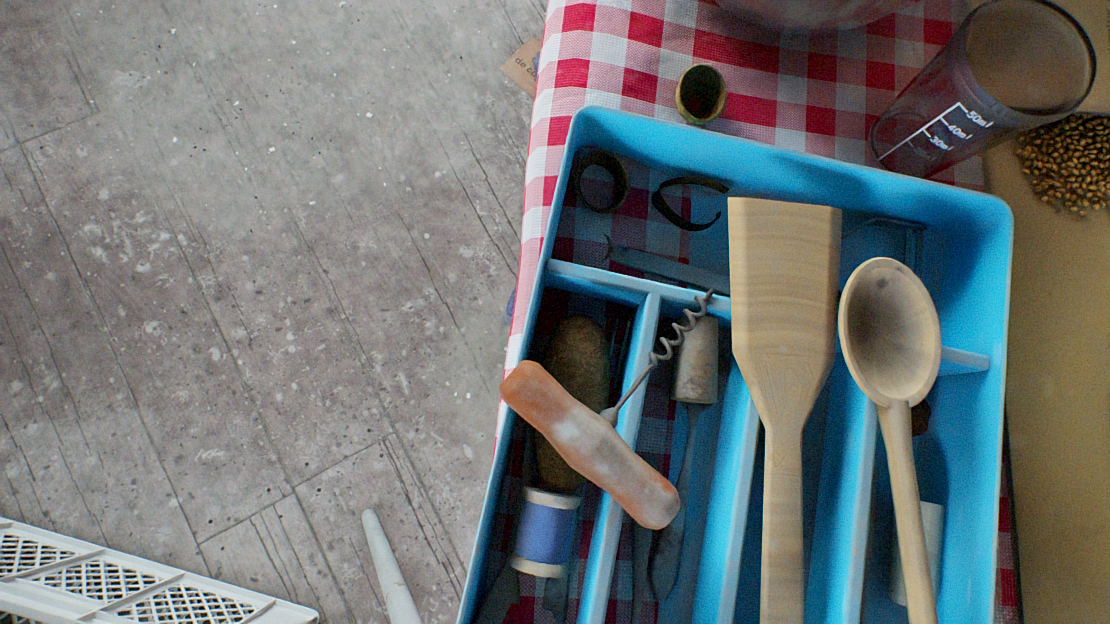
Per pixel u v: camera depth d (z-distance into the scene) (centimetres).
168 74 113.5
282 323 105.9
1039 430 31.7
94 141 110.0
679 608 28.9
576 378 28.5
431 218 111.5
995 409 27.7
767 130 34.6
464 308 108.6
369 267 108.9
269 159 111.6
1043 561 30.4
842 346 26.9
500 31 120.1
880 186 30.5
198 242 107.6
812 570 29.2
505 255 111.0
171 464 100.1
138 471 99.5
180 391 102.5
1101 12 35.9
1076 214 34.4
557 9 34.7
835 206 33.1
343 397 104.1
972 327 30.2
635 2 34.3
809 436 30.9
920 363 27.3
